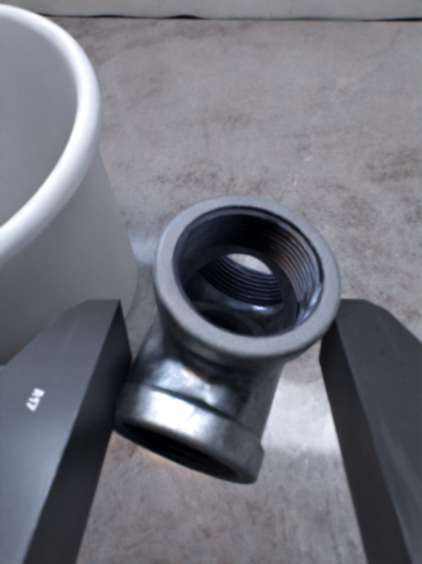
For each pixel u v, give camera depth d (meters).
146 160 0.625
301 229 0.119
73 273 0.342
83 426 0.091
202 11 0.755
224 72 0.696
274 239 0.127
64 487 0.080
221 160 0.612
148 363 0.121
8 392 0.093
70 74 0.322
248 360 0.098
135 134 0.651
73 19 0.799
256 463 0.115
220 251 0.140
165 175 0.609
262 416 0.122
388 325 0.106
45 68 0.362
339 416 0.105
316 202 0.564
